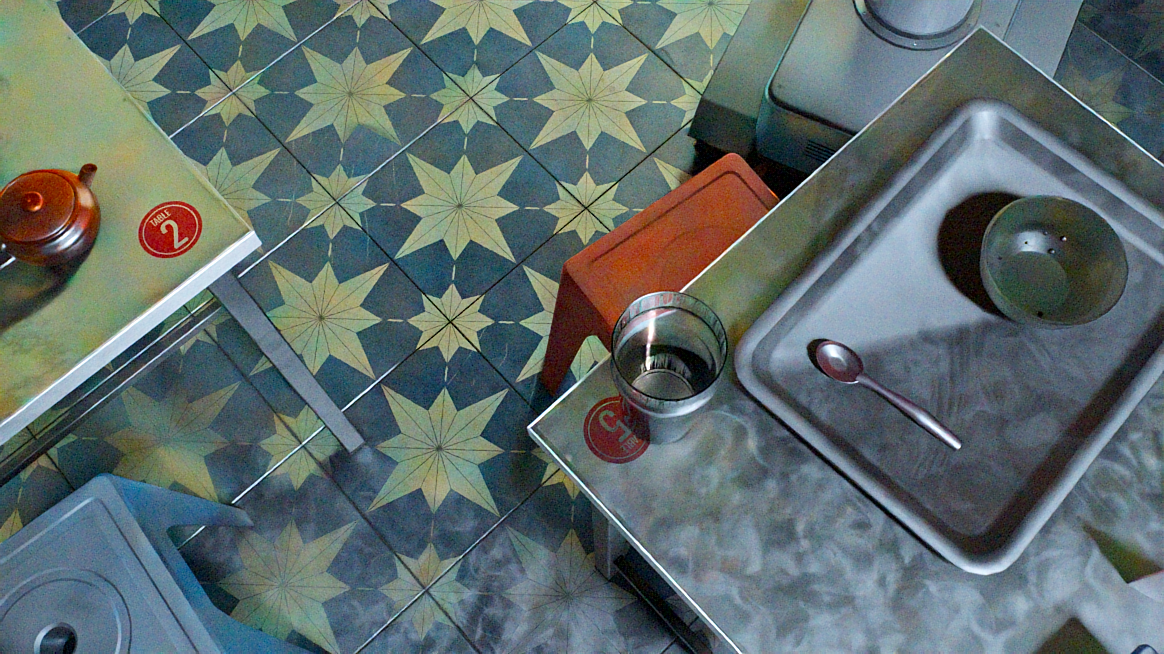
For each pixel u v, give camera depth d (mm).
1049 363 934
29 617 1156
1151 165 1008
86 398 1720
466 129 1894
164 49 1968
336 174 1864
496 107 1909
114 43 1975
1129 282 961
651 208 1326
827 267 953
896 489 886
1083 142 1018
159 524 1246
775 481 902
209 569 1615
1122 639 850
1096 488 895
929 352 940
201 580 1610
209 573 1613
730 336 951
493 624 1579
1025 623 856
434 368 1729
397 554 1619
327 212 1837
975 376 931
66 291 978
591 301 1282
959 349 940
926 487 896
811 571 874
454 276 1788
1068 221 942
